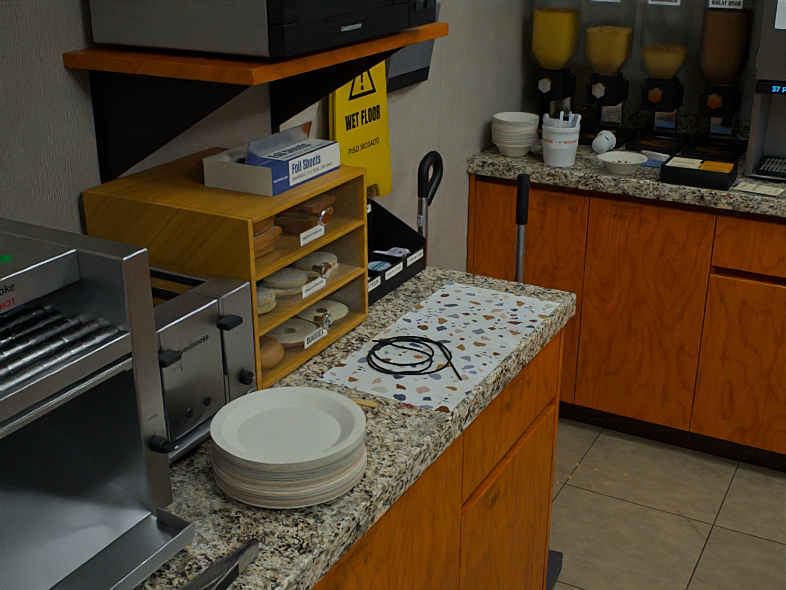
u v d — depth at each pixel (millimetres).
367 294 1927
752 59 3285
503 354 1807
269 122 2190
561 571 2643
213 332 1491
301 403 1482
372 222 2247
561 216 3103
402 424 1571
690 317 3003
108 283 1185
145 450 1259
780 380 2928
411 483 1493
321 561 1279
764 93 2885
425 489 1603
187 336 1437
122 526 1257
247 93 2101
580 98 3624
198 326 1456
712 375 3030
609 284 3099
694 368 3051
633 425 3301
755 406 2994
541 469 2172
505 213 3197
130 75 1663
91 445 1308
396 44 1819
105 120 1727
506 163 3115
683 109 3453
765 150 3084
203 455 1484
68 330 1217
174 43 1559
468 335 1886
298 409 1472
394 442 1519
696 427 3114
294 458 1316
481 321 1948
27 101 1590
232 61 1527
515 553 2115
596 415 3358
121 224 1677
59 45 1627
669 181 2885
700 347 3021
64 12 1623
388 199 2754
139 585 1201
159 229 1636
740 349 2958
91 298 1209
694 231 2909
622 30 3193
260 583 1205
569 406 3399
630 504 2935
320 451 1360
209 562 1243
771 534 2789
